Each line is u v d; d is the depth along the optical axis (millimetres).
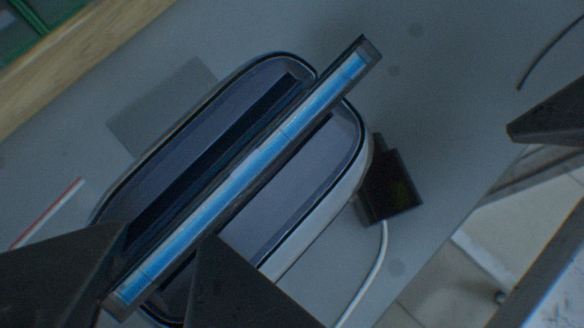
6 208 318
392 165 310
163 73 351
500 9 378
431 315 1118
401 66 360
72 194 322
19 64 295
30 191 322
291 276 311
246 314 82
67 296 76
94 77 349
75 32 309
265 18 368
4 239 312
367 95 352
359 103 349
